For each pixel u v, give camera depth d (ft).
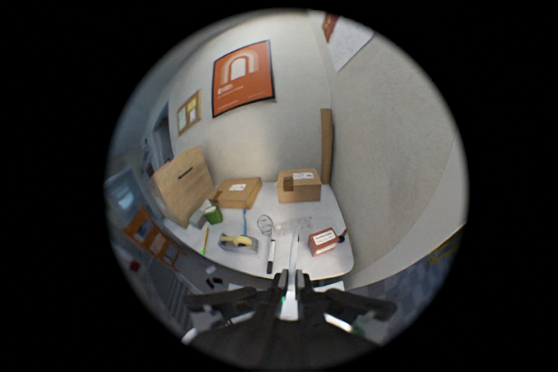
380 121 0.423
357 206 1.071
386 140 0.441
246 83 1.100
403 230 0.294
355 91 0.523
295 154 2.064
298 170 1.971
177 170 1.126
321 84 1.094
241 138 1.908
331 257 0.943
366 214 0.854
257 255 1.055
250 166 2.287
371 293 1.103
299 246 1.130
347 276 0.918
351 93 0.614
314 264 0.914
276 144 1.970
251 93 1.277
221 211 1.710
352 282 0.681
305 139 1.864
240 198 1.642
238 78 0.973
